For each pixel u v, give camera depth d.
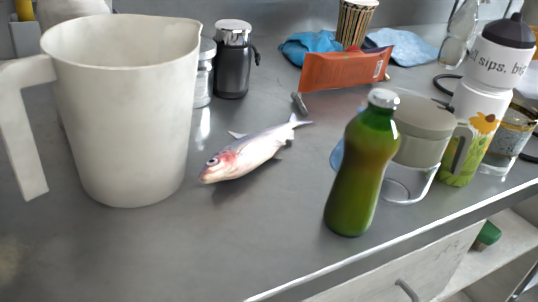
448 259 0.615
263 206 0.457
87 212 0.421
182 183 0.475
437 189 0.517
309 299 0.454
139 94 0.346
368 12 0.857
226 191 0.472
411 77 0.819
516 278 1.134
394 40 0.935
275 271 0.384
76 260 0.370
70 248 0.380
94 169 0.399
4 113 0.325
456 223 0.490
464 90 0.468
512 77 0.433
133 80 0.335
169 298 0.348
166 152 0.406
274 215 0.447
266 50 0.856
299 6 0.927
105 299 0.340
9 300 0.329
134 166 0.395
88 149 0.384
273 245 0.411
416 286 0.612
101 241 0.391
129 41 0.454
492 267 0.923
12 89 0.321
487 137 0.481
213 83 0.646
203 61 0.577
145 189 0.419
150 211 0.432
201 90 0.603
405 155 0.425
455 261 0.639
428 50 0.943
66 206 0.424
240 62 0.618
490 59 0.432
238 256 0.394
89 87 0.335
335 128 0.617
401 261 0.523
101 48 0.445
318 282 0.395
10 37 0.680
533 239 1.016
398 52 0.916
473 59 0.451
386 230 0.445
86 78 0.330
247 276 0.376
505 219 1.070
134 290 0.351
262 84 0.717
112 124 0.359
